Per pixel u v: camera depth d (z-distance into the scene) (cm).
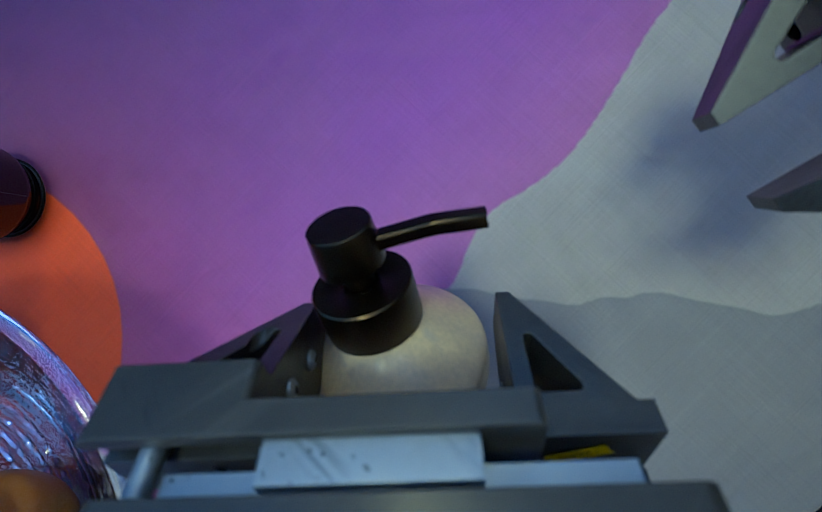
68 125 31.1
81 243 30.8
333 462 7.7
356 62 29.6
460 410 7.9
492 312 28.6
